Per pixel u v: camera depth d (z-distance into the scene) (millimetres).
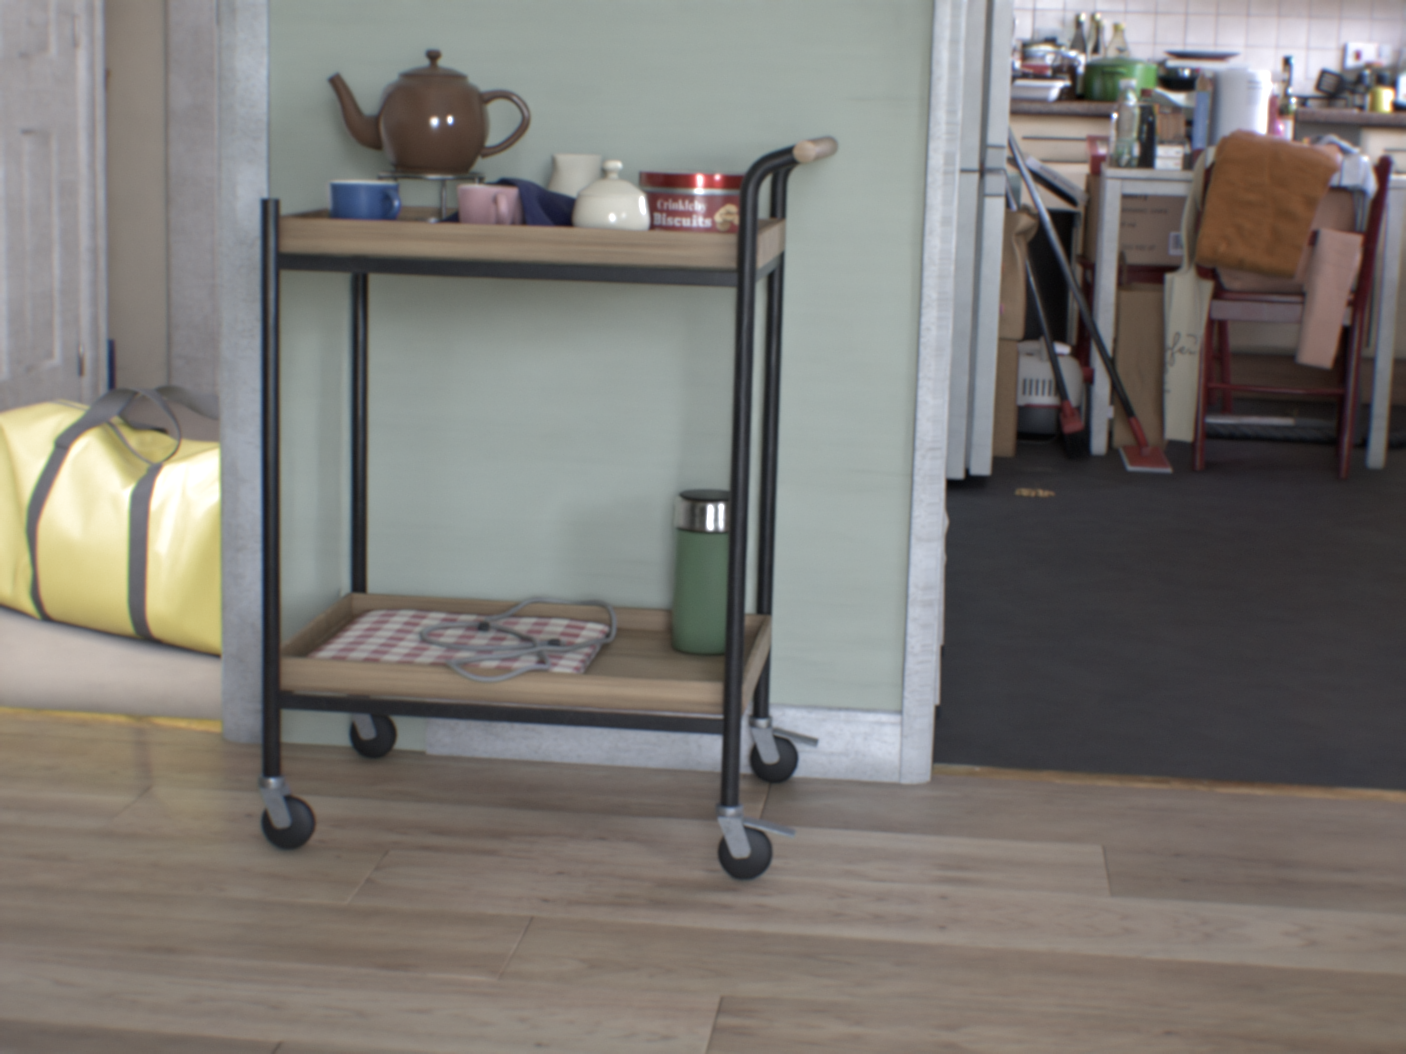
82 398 5612
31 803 2906
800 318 3034
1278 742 3364
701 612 2922
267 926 2506
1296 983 2429
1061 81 7331
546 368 3083
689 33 2987
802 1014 2309
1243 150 5672
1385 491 5666
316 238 2648
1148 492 5544
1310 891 2719
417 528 3140
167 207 6540
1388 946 2544
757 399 3058
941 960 2467
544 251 2622
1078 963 2470
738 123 3000
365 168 3064
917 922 2579
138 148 6538
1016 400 6026
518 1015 2286
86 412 3886
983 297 5414
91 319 5612
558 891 2645
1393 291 5944
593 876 2700
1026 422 6329
